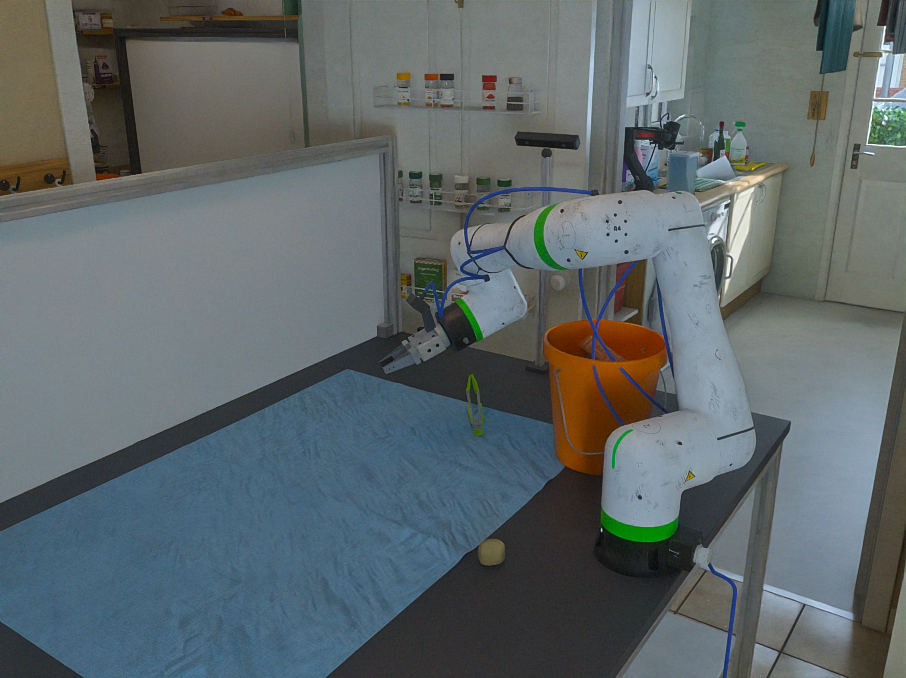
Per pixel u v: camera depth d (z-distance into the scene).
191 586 1.480
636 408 1.781
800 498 3.488
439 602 1.439
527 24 2.635
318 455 1.932
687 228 1.557
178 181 1.920
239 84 4.251
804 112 5.722
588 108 2.629
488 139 2.806
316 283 2.406
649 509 1.468
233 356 2.197
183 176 1.918
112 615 1.407
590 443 1.808
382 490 1.785
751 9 5.733
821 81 5.612
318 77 3.079
